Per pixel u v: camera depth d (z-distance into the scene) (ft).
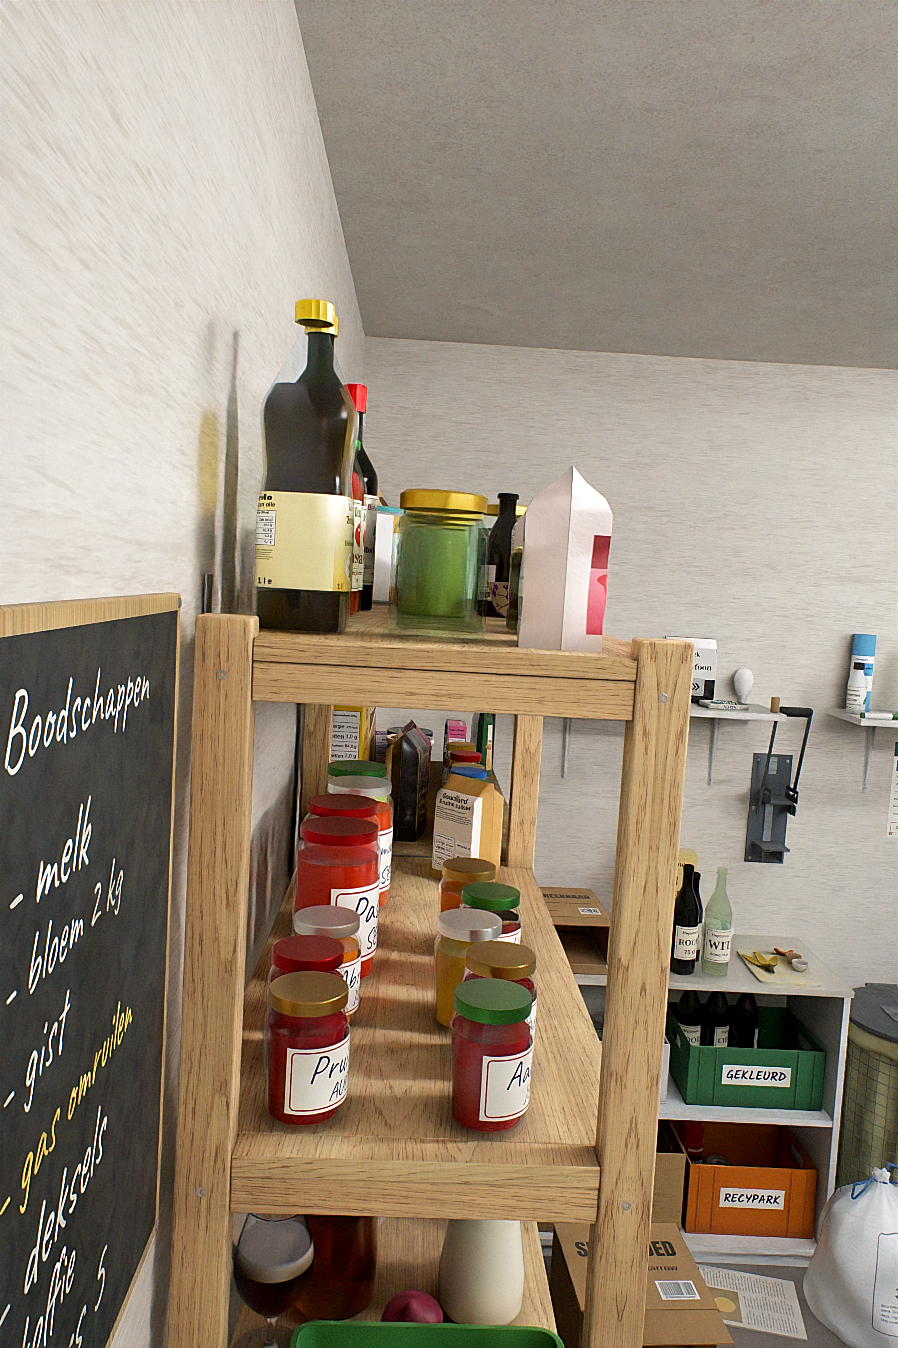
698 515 9.894
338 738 5.700
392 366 9.645
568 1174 2.733
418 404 9.690
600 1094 2.791
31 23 1.488
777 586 9.993
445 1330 3.629
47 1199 1.702
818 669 10.093
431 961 4.091
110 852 1.936
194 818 2.592
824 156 5.181
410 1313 3.831
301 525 2.724
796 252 6.624
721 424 9.812
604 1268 2.757
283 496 2.724
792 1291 9.027
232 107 2.935
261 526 2.746
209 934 2.624
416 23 4.151
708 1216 9.412
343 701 2.588
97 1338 2.070
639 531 9.889
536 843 10.174
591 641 2.733
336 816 4.014
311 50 4.414
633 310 8.192
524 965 3.132
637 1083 2.707
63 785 1.649
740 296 7.657
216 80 2.711
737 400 9.794
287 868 5.375
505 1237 3.973
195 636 2.548
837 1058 9.156
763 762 10.158
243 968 2.715
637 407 9.767
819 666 10.091
